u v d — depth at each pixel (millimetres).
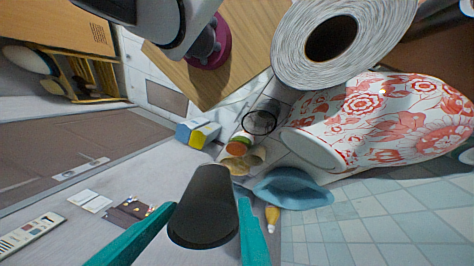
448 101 123
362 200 377
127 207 683
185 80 473
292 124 222
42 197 601
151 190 813
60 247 505
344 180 472
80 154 793
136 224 88
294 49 125
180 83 488
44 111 1035
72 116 1098
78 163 795
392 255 263
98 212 633
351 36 114
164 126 1463
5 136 776
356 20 102
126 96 1605
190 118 1500
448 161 286
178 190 877
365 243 309
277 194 567
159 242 621
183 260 598
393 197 323
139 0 175
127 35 1093
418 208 276
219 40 324
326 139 176
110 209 614
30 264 452
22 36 765
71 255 499
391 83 140
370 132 153
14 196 578
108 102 1465
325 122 180
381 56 110
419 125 132
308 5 105
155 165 980
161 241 626
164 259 579
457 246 213
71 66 1182
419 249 241
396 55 235
